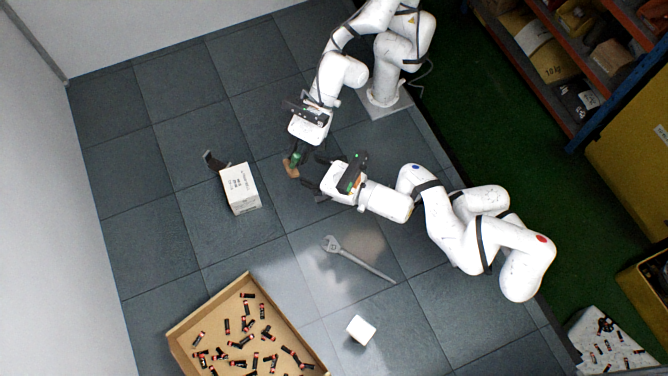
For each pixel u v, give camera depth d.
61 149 1.573
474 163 2.748
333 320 1.524
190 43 1.987
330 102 1.286
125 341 1.460
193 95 1.880
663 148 2.205
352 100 1.867
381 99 1.815
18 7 1.582
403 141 1.791
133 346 1.495
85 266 1.382
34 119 1.441
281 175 1.736
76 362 1.103
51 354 1.009
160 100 1.872
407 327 1.514
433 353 1.482
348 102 1.864
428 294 1.557
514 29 2.917
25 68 1.537
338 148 1.780
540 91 2.794
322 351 1.486
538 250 1.053
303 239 1.636
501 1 2.909
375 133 1.806
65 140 1.648
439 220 1.189
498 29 2.986
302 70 1.928
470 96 2.938
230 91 1.887
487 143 2.802
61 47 1.778
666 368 1.062
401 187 1.281
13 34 1.551
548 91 2.793
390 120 1.829
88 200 1.639
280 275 1.585
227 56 1.958
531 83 2.838
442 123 2.859
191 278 1.582
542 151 2.778
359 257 1.609
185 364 1.378
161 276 1.585
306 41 1.988
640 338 2.349
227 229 1.652
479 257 1.097
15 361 0.877
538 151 2.778
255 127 1.819
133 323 1.523
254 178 1.731
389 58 1.595
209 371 1.461
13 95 1.354
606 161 2.570
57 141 1.565
